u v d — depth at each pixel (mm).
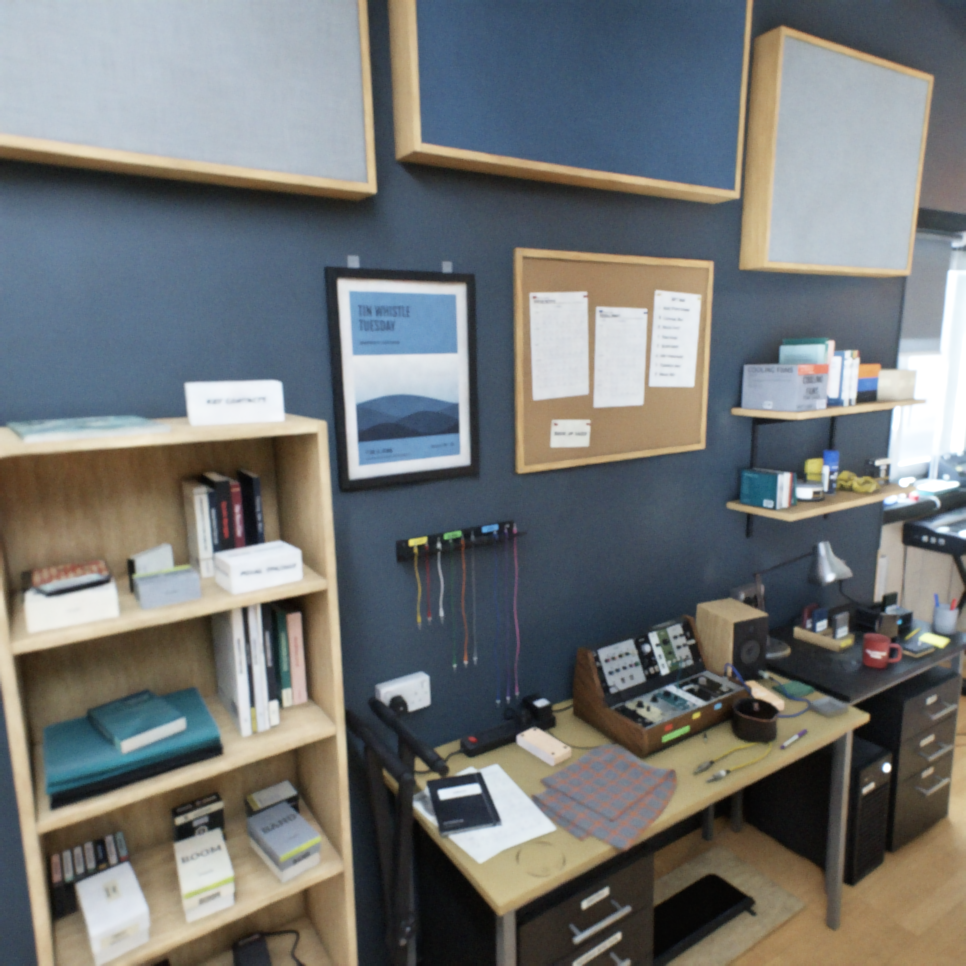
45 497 1408
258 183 1502
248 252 1567
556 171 1859
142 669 1555
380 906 2030
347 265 1693
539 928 1595
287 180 1494
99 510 1462
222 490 1462
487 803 1751
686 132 2092
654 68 1990
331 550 1425
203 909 1424
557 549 2193
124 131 1331
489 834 1659
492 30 1705
